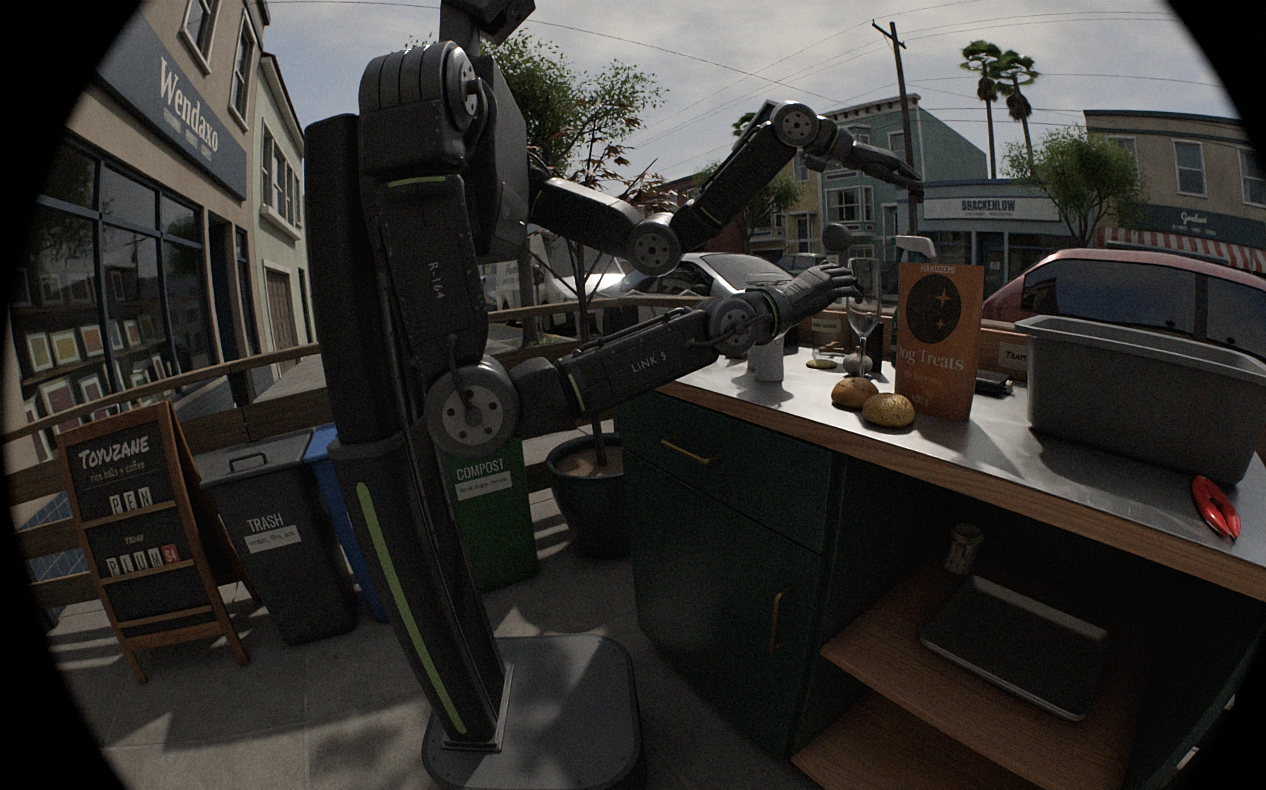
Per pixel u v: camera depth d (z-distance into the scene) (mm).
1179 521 234
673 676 1161
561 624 1392
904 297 604
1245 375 204
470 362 406
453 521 735
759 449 701
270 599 1090
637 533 1135
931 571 823
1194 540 204
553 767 666
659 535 1037
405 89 292
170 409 950
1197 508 238
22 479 625
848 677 814
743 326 495
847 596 691
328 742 830
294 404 1425
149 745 549
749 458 724
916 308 581
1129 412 354
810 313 546
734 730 964
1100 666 434
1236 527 177
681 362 496
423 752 666
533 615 1432
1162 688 308
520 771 653
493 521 1501
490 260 584
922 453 463
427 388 393
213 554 1176
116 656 784
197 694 818
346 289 475
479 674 715
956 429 519
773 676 771
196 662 943
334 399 509
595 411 471
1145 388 330
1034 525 729
